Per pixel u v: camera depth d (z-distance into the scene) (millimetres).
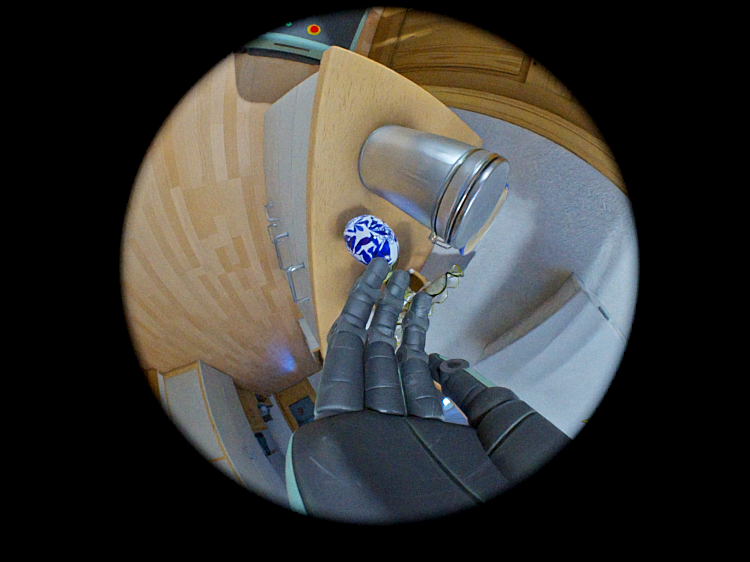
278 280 1229
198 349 948
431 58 334
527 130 219
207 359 1083
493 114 248
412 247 428
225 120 392
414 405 57
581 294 174
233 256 843
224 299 949
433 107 173
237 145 509
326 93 102
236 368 1502
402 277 107
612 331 116
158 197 339
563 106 155
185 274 637
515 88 225
